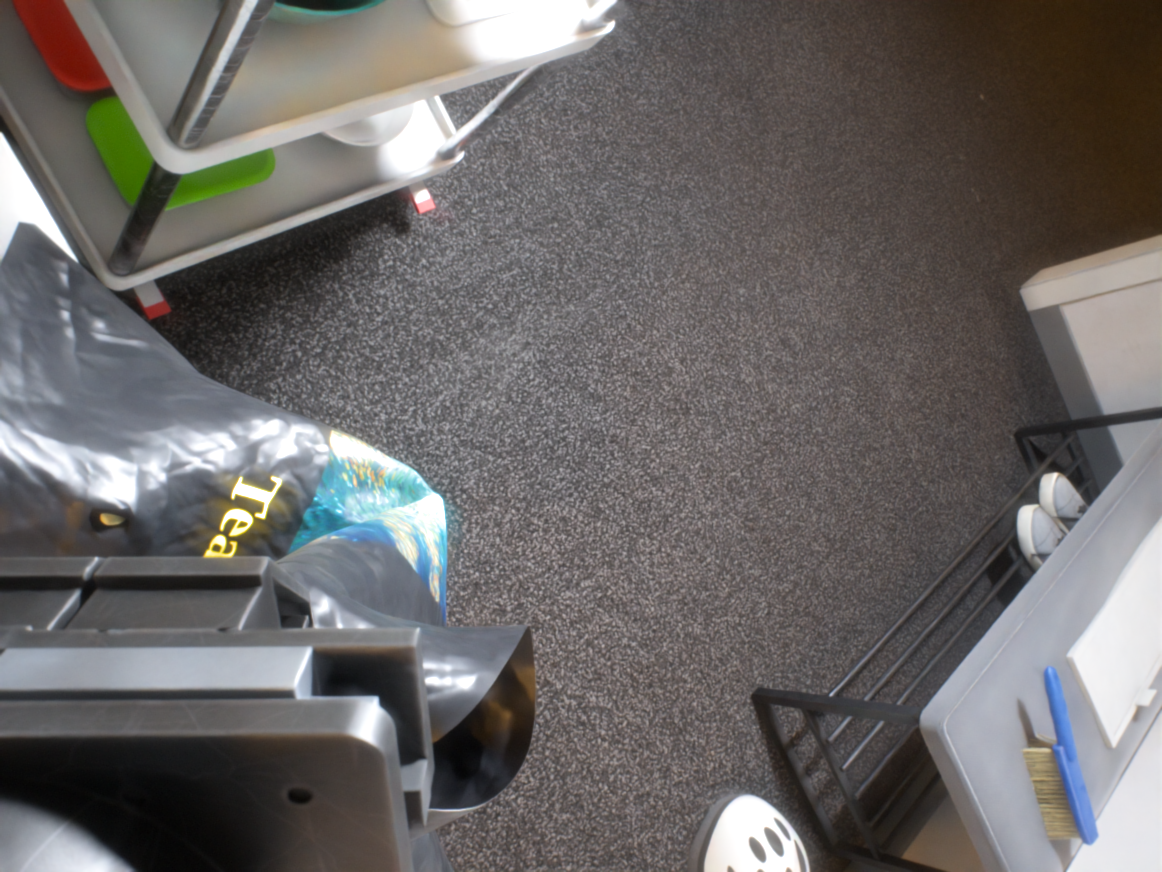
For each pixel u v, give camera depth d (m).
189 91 0.642
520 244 1.483
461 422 1.384
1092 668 1.503
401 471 0.489
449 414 1.375
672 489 1.599
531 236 1.497
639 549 1.543
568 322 1.517
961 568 2.034
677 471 1.610
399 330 1.346
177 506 0.399
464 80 0.883
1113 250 2.211
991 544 2.109
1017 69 2.433
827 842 1.690
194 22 0.748
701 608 1.603
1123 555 1.621
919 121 2.152
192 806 0.112
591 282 1.554
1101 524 1.615
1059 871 1.408
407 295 1.360
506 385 1.436
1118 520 1.635
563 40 0.936
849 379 1.899
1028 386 2.277
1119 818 1.548
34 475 0.359
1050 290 2.248
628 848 1.459
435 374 1.370
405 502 0.484
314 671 0.123
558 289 1.514
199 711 0.111
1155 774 1.600
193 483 0.406
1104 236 2.592
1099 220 2.587
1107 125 2.684
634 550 1.537
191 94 0.642
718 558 1.639
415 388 1.349
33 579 0.139
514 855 1.347
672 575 1.576
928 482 2.005
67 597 0.137
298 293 1.267
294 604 0.225
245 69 0.768
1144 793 1.573
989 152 2.306
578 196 1.561
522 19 0.935
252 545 0.440
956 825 1.705
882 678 1.649
